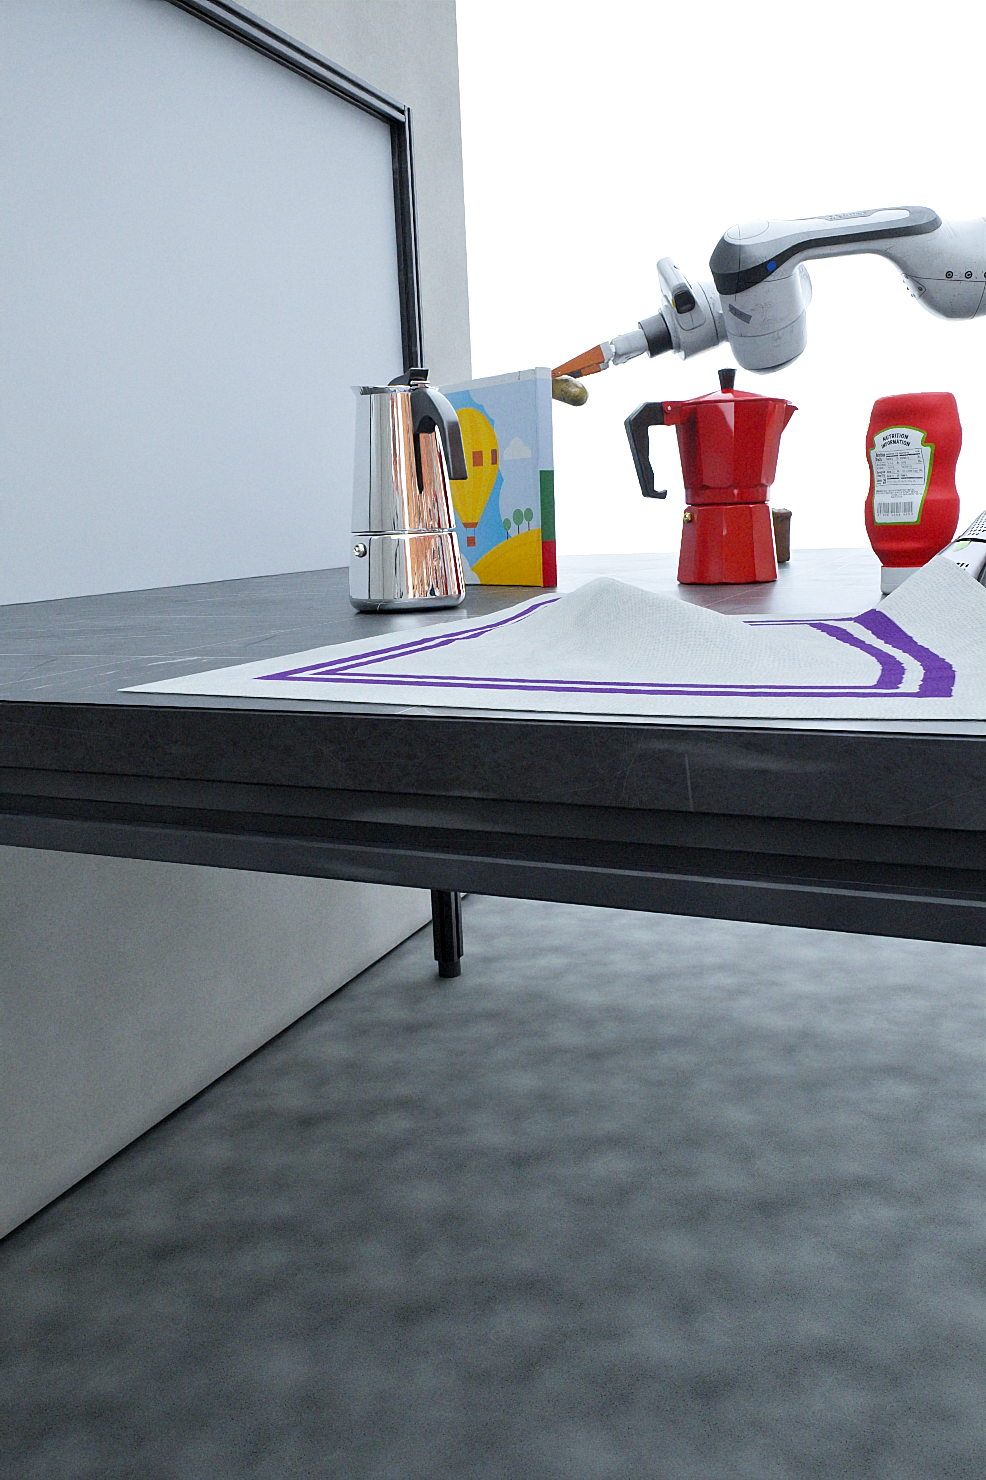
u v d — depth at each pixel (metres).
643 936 2.433
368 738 0.483
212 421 1.609
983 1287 1.316
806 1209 1.475
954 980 2.148
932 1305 1.291
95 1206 1.548
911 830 0.411
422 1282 1.366
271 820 0.536
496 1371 1.219
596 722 0.442
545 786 0.455
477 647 0.688
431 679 0.563
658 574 1.357
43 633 0.923
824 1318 1.277
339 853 0.513
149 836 0.555
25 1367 1.255
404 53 2.297
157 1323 1.315
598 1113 1.730
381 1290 1.355
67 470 1.374
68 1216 1.528
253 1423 1.163
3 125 1.270
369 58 2.176
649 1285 1.344
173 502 1.544
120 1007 1.650
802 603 0.900
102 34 1.395
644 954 2.336
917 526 0.918
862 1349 1.228
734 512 1.129
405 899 2.437
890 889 0.424
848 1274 1.348
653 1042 1.951
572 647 0.632
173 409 1.536
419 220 2.381
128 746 0.537
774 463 1.138
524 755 0.456
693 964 2.274
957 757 0.391
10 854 1.456
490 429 1.244
